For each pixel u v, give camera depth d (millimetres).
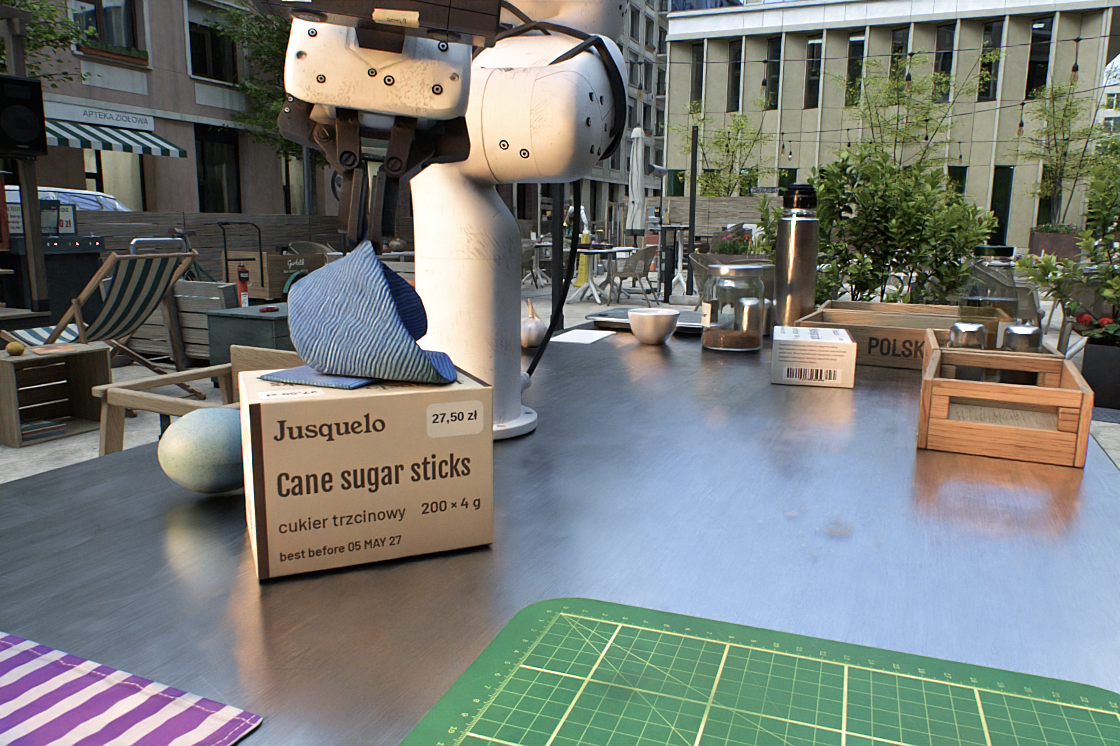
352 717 313
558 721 307
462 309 695
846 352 959
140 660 351
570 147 652
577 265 17920
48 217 7237
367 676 341
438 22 415
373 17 411
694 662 350
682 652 358
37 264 5871
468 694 324
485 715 310
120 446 1850
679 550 477
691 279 11347
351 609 399
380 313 442
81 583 423
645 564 457
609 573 445
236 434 542
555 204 6657
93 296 7383
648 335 1281
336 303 449
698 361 1141
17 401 3851
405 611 398
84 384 4357
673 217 20659
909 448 706
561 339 1319
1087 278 5307
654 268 19168
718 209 20178
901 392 946
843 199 5985
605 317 1466
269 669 345
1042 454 665
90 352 4295
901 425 788
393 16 411
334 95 444
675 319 1283
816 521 528
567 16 865
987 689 332
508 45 760
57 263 7052
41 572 436
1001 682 338
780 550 480
